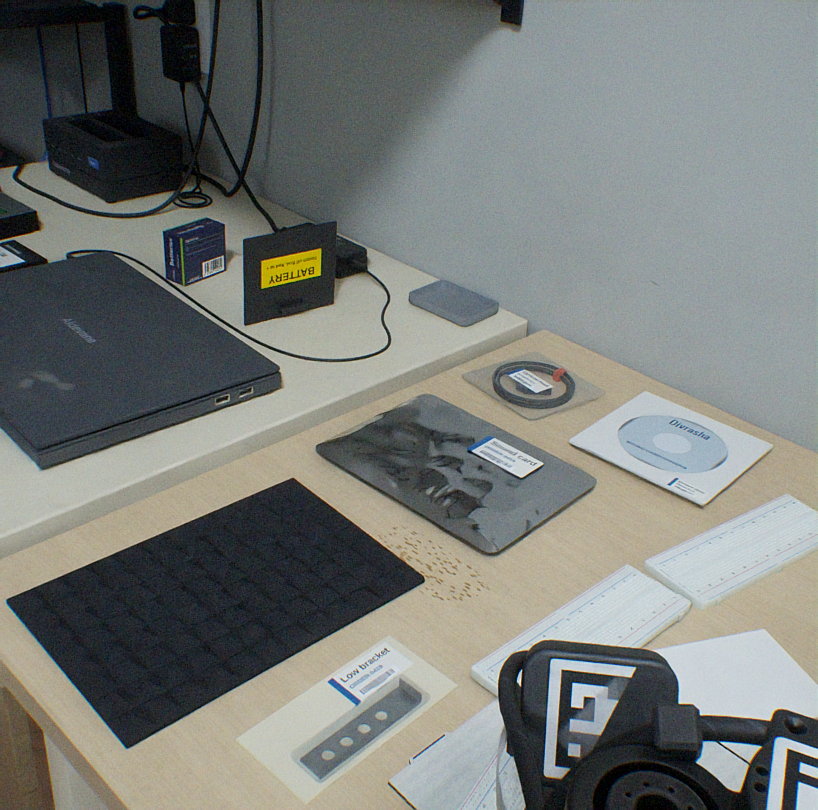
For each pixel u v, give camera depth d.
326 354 0.996
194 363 0.908
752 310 0.907
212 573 0.701
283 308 1.048
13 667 0.626
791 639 0.692
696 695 0.636
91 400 0.843
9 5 1.368
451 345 1.030
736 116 0.860
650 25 0.889
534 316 1.093
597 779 0.260
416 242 1.187
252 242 0.994
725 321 0.930
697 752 0.265
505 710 0.350
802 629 0.701
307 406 0.910
